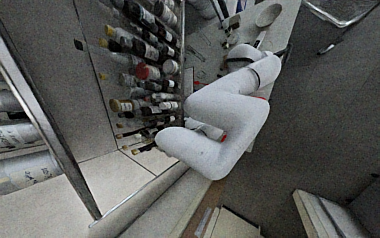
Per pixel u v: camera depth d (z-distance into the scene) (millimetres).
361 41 764
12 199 389
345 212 1025
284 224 1524
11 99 152
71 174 189
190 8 757
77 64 438
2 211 377
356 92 840
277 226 1598
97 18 453
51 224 495
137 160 814
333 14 573
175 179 1410
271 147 1318
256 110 123
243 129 126
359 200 936
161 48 310
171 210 1023
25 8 323
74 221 569
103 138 585
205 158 148
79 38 425
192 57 697
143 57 355
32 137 162
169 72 373
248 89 229
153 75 403
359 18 511
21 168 163
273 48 461
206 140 172
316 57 903
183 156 166
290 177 1296
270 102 1186
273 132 1257
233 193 1911
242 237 1617
